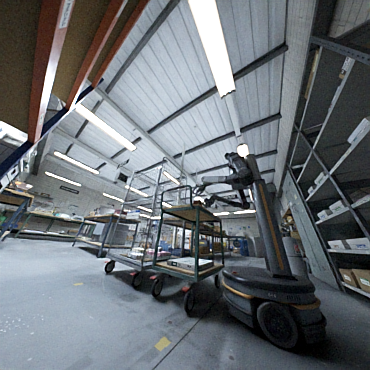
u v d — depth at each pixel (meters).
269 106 2.837
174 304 0.793
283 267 0.697
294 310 0.527
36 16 0.284
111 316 0.600
